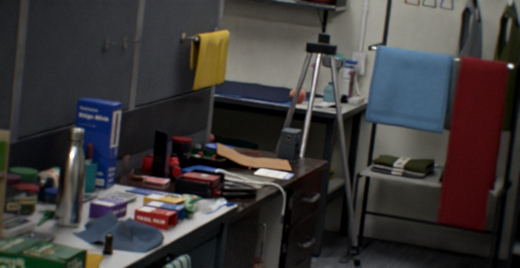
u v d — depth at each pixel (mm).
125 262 3621
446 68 7414
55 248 3360
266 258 5455
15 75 4131
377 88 7518
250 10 8407
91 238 3823
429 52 7450
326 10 8284
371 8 8220
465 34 7864
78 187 3901
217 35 5645
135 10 4959
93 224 3880
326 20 8291
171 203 4191
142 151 5231
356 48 8268
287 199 5431
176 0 5339
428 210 8260
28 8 4146
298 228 5577
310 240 5657
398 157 7944
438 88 7436
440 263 7897
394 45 8208
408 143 8248
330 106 7661
